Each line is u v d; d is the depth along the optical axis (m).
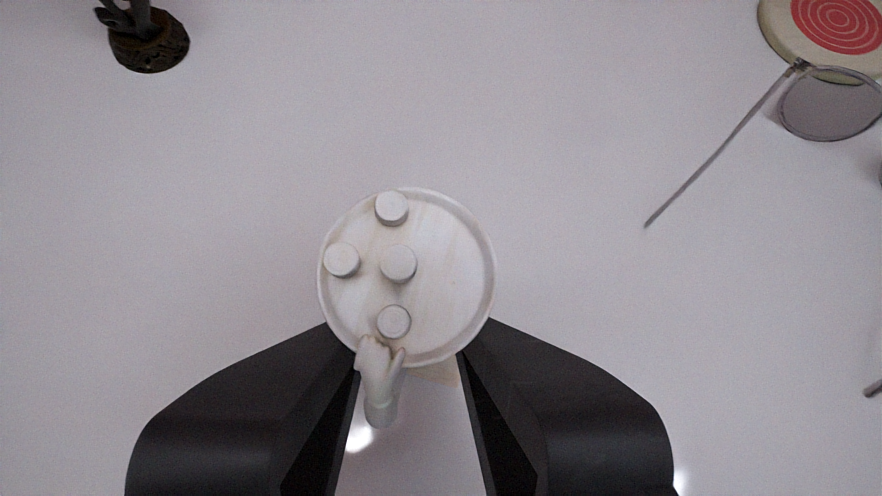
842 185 0.293
